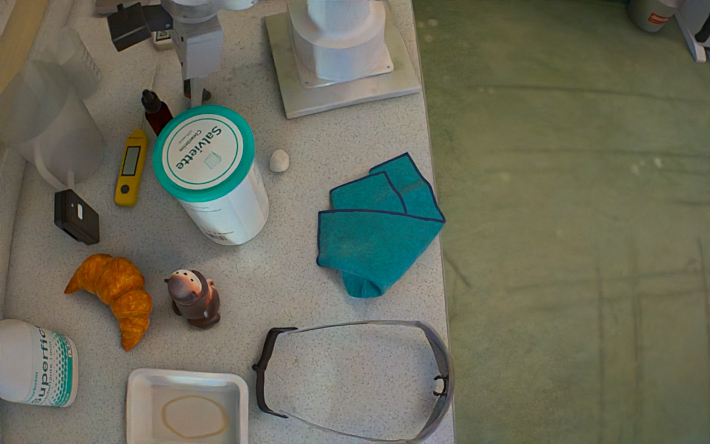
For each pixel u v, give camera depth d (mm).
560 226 1634
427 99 1782
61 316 608
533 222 1636
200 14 503
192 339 607
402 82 719
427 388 595
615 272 1584
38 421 557
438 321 623
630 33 1950
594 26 1948
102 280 575
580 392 1450
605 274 1581
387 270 606
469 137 1735
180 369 594
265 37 762
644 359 1484
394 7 789
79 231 593
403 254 621
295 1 674
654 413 1421
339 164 690
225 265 640
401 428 578
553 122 1769
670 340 1504
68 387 550
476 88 1805
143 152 678
